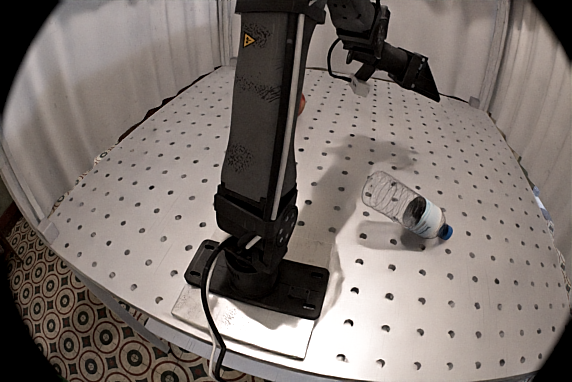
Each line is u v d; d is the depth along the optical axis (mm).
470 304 330
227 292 331
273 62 195
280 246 284
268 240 266
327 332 317
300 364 284
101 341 903
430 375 258
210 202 482
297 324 313
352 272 385
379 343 302
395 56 445
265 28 185
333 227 448
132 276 356
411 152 620
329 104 789
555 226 424
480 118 829
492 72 778
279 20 177
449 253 413
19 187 307
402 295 354
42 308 917
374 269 388
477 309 322
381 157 598
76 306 1003
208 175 537
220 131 662
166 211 461
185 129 673
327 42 976
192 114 736
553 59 413
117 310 632
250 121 224
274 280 332
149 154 591
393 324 321
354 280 375
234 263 309
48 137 392
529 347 248
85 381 710
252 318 316
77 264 353
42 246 1235
